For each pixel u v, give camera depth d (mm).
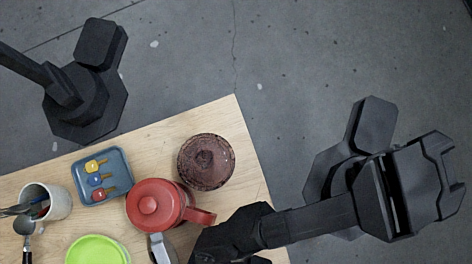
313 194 737
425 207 311
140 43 1786
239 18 1667
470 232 1081
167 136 882
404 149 335
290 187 1422
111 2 1891
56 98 800
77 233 888
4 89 1961
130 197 684
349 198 384
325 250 1306
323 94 1468
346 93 1435
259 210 502
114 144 917
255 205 513
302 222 430
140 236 841
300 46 1548
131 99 1731
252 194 789
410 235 315
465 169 1161
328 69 1484
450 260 1087
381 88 1385
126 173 885
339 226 390
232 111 849
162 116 1667
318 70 1498
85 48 944
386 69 1395
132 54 1784
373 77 1408
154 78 1722
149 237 834
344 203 388
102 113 929
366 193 363
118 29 946
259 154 1497
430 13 1367
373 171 361
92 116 905
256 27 1632
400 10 1423
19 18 2048
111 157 906
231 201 800
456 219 1125
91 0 1931
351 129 742
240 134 831
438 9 1355
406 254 1175
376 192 353
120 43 968
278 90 1535
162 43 1752
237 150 824
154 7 1811
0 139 1893
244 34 1642
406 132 1304
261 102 1547
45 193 880
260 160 1489
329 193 672
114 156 904
